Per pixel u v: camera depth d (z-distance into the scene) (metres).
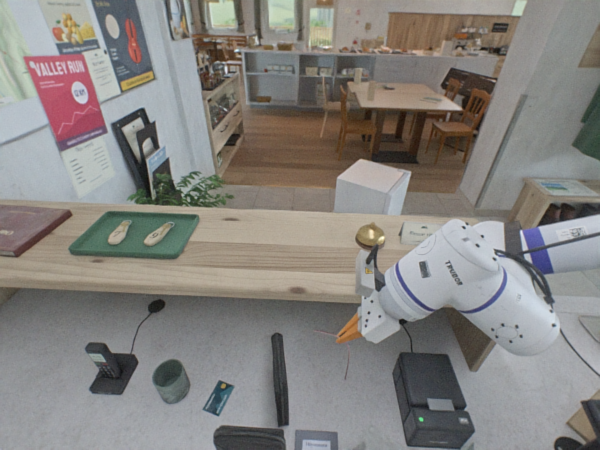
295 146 4.365
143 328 1.010
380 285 0.510
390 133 4.879
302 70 5.778
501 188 2.791
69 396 0.830
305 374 0.895
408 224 0.840
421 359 0.811
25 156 1.187
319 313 1.076
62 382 0.860
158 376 0.816
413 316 0.486
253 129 4.936
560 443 0.761
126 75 1.770
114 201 1.729
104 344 0.783
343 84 5.895
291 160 3.957
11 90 1.109
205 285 0.719
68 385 0.854
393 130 5.054
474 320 0.465
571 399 0.853
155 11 2.078
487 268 0.412
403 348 0.971
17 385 0.851
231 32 10.378
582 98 2.309
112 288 0.732
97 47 1.530
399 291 0.481
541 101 2.333
